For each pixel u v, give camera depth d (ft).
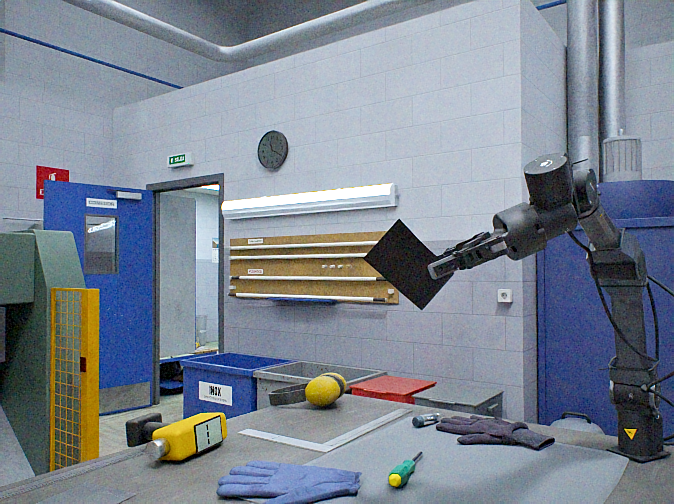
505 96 10.612
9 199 15.736
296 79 13.700
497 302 10.654
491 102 10.773
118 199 16.260
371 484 3.148
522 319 10.370
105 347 15.933
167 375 19.517
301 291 13.472
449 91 11.294
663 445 3.857
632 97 13.434
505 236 2.508
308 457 3.635
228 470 3.405
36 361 8.030
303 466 3.285
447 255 2.739
